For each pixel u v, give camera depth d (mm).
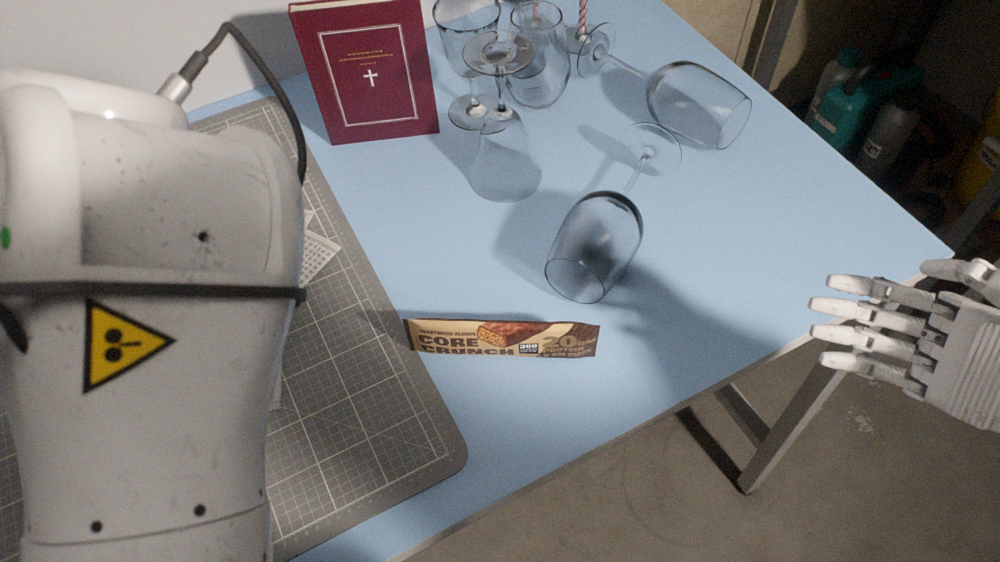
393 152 883
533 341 672
